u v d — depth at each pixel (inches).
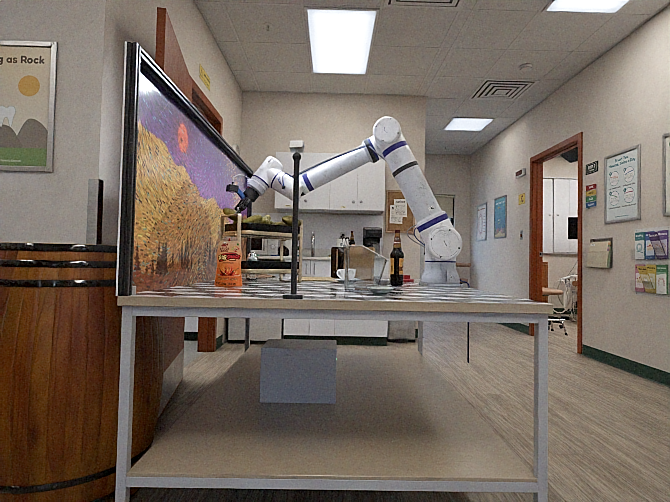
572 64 167.47
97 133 79.97
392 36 149.42
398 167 82.93
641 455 78.96
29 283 52.22
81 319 53.50
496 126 244.70
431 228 81.00
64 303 52.93
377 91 197.92
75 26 80.55
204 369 133.73
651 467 74.30
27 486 51.25
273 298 51.76
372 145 89.20
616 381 129.53
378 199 187.82
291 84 192.00
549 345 185.53
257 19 140.54
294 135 200.38
